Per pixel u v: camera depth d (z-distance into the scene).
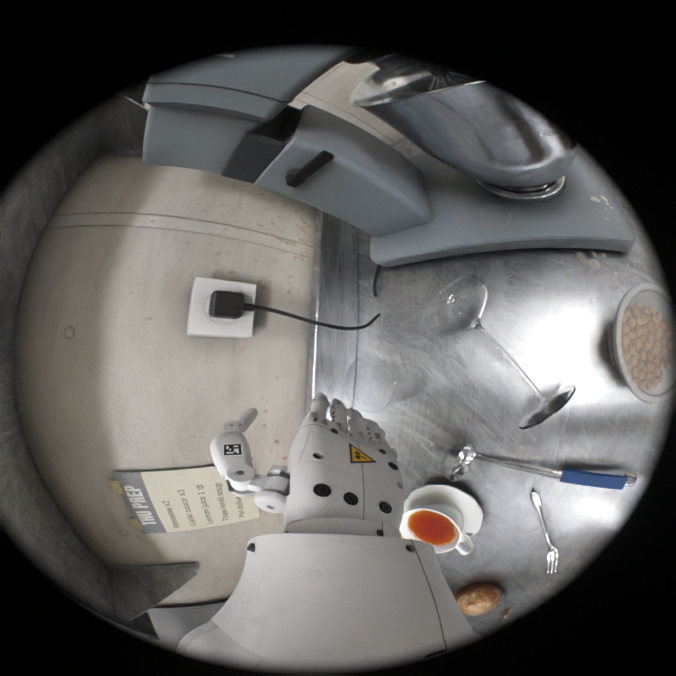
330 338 0.390
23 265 0.092
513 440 0.187
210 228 0.277
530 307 0.176
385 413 0.368
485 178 0.109
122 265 0.211
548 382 0.159
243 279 0.320
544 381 0.163
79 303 0.181
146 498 0.228
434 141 0.084
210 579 0.263
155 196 0.211
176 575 0.197
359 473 0.105
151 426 0.252
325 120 0.120
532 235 0.130
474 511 0.192
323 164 0.142
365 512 0.078
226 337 0.292
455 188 0.192
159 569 0.195
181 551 0.245
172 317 0.266
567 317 0.135
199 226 0.267
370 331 0.402
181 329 0.275
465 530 0.190
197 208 0.257
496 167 0.077
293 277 0.370
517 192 0.115
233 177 0.176
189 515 0.266
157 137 0.078
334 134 0.131
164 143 0.092
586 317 0.112
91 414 0.198
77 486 0.161
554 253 0.130
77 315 0.182
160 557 0.214
